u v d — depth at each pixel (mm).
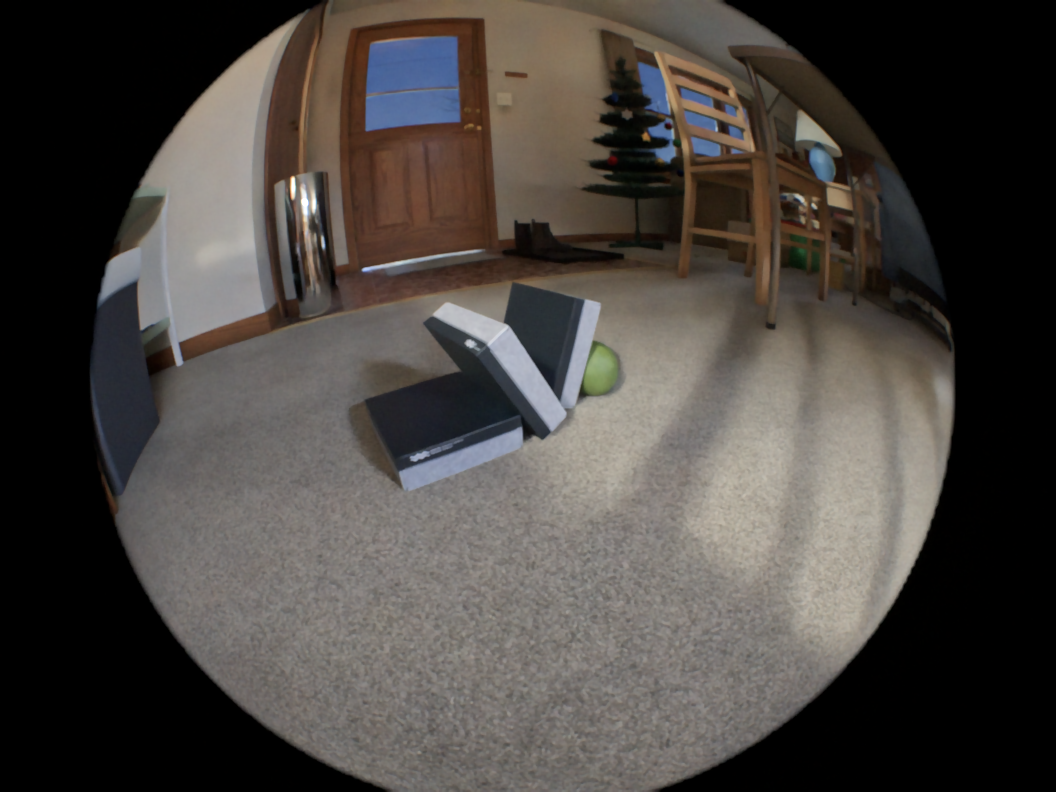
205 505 278
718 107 2919
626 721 123
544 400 371
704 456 337
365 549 257
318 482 333
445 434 339
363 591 218
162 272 667
